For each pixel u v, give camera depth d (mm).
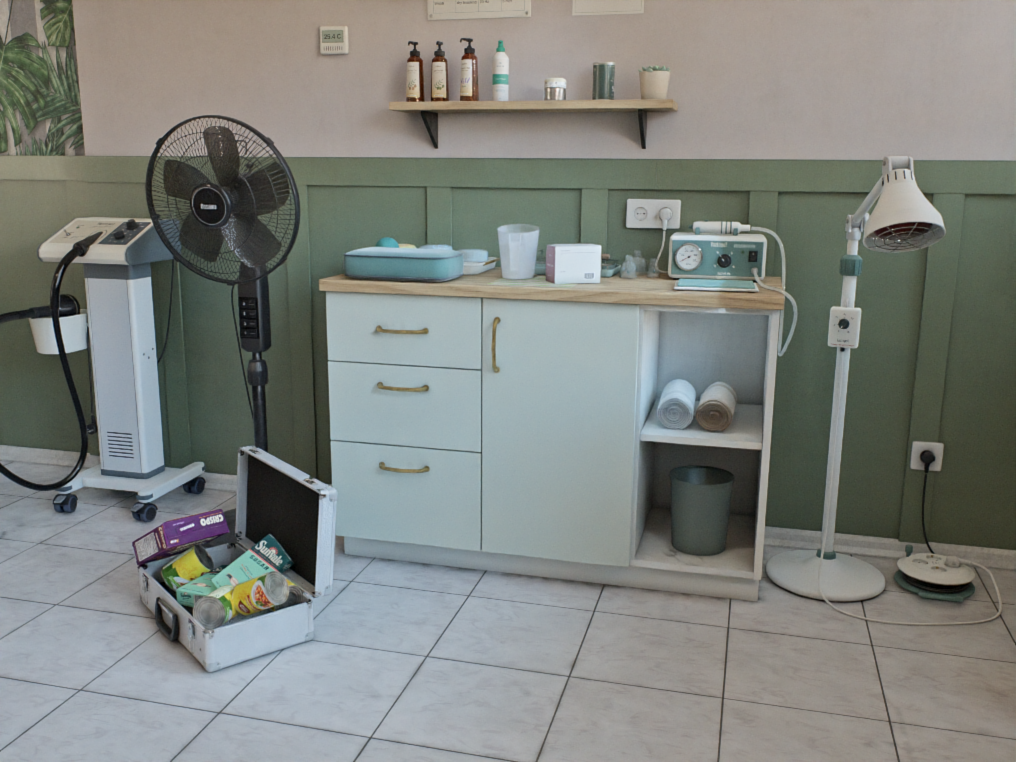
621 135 2723
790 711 1966
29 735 1861
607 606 2433
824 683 2075
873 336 2663
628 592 2515
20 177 3341
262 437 2834
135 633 2271
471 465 2521
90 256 2842
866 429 2719
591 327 2363
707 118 2655
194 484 3211
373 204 2954
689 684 2066
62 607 2402
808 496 2800
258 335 2743
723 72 2620
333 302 2525
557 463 2459
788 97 2592
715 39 2608
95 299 2993
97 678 2070
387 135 2897
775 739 1868
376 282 2461
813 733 1890
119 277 2954
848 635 2291
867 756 1817
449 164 2857
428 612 2391
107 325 3001
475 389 2474
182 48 3008
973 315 2587
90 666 2120
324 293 3057
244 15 2934
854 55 2530
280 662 2143
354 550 2738
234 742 1844
